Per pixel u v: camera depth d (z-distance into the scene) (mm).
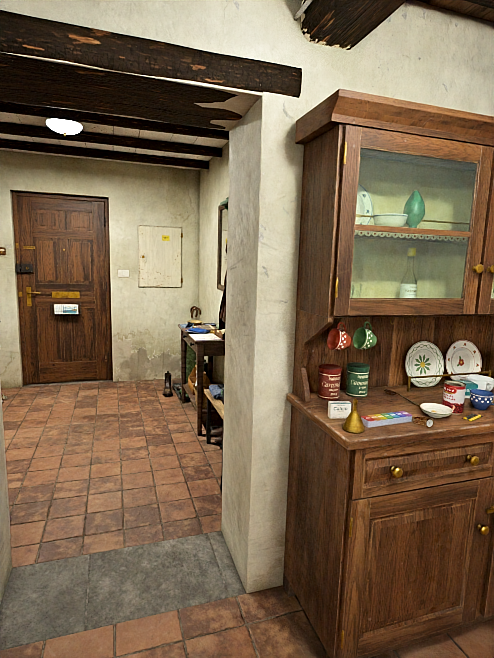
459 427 1408
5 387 4526
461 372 1943
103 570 1932
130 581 1871
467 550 1539
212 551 2083
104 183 4509
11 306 4418
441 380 1950
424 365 1880
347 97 1266
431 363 1893
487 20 1739
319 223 1466
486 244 1561
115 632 1618
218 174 3969
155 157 4173
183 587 1847
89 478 2738
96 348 4838
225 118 1751
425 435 1360
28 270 4457
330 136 1380
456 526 1493
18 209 4366
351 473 1325
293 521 1741
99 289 4743
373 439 1297
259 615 1713
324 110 1339
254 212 1618
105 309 4799
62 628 1624
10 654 1512
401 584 1454
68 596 1778
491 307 1619
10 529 2200
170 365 5059
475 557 1549
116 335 4805
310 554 1593
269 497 1783
